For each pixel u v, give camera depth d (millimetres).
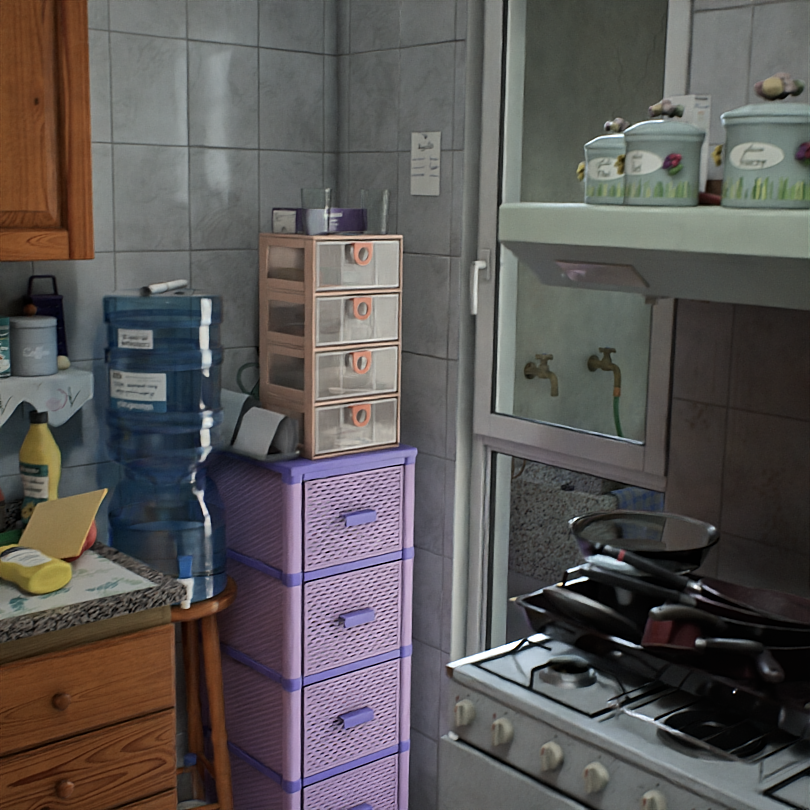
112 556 2527
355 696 2911
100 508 2891
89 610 2218
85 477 2854
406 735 3040
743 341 2290
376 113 3053
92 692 2272
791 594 2148
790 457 2237
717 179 2178
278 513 2754
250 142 3016
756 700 1776
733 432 2328
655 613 1789
